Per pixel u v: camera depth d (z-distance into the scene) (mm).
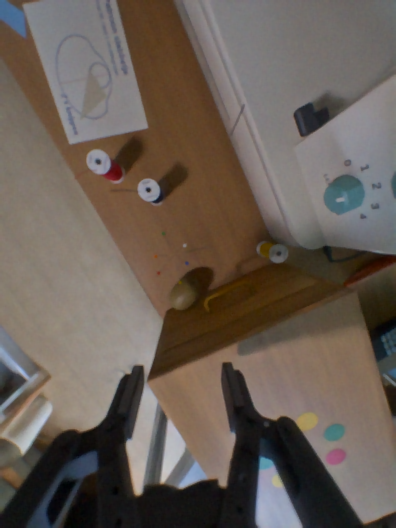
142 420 1253
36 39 234
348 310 172
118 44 240
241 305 228
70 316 1072
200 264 308
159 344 225
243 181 286
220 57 188
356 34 178
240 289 271
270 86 182
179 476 402
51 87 245
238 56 175
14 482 1049
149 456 599
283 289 221
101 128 258
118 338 1120
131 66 246
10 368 1005
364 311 347
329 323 173
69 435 94
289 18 172
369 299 343
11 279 1007
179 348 200
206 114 264
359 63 184
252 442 96
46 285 1027
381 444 210
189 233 296
